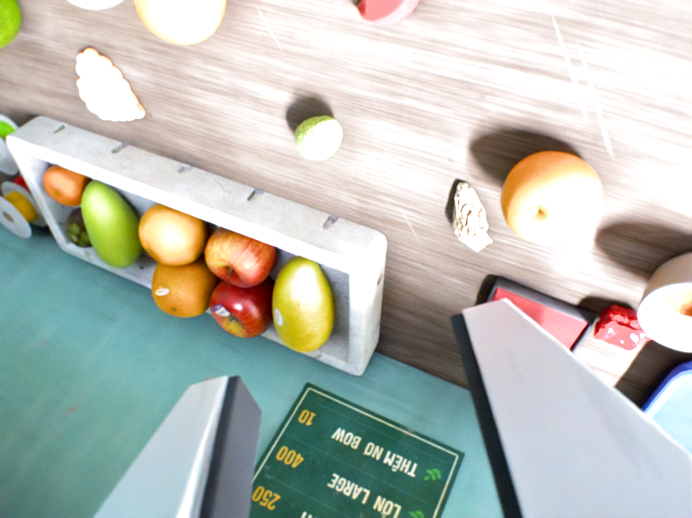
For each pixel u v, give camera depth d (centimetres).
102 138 69.2
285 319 63.2
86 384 73.1
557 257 50.6
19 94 71.7
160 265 70.9
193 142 62.6
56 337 77.9
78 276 85.2
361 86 47.5
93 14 55.7
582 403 5.8
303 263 60.2
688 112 36.9
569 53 38.0
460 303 61.0
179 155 65.4
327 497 63.4
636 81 37.2
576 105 40.3
